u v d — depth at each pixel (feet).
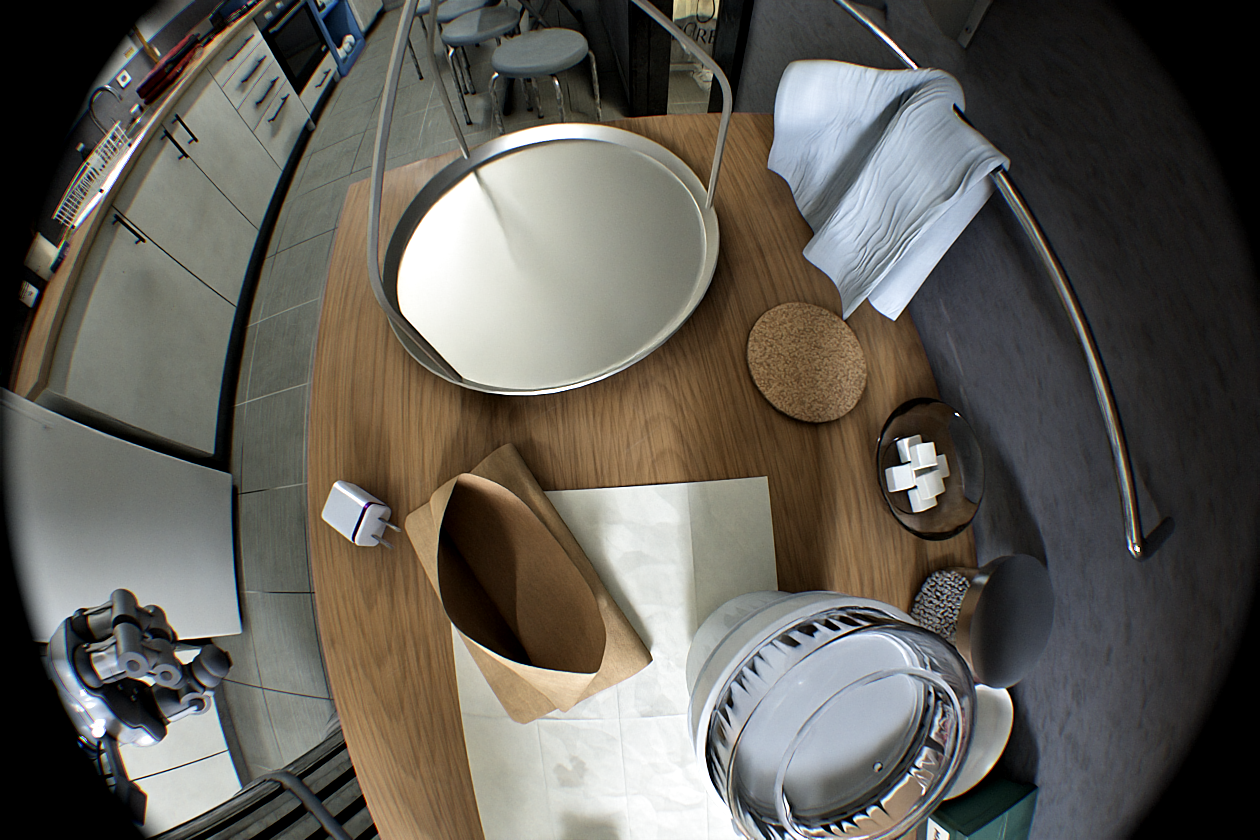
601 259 1.042
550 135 1.157
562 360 0.970
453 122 0.967
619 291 1.017
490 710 0.773
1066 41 0.278
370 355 0.986
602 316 0.999
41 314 1.143
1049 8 0.262
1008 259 0.654
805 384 0.948
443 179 1.104
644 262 1.040
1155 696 0.267
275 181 4.497
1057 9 0.248
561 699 0.707
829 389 0.946
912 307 1.034
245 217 3.953
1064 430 0.585
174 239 2.676
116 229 1.742
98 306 1.684
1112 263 0.399
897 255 0.770
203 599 2.704
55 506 1.064
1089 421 0.518
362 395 0.958
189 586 2.558
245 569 3.457
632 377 0.970
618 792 0.726
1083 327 0.395
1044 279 0.572
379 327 1.007
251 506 3.652
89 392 1.638
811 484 0.910
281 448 3.837
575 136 1.163
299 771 1.361
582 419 0.945
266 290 4.404
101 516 1.607
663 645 0.820
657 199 1.097
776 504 0.899
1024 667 0.542
